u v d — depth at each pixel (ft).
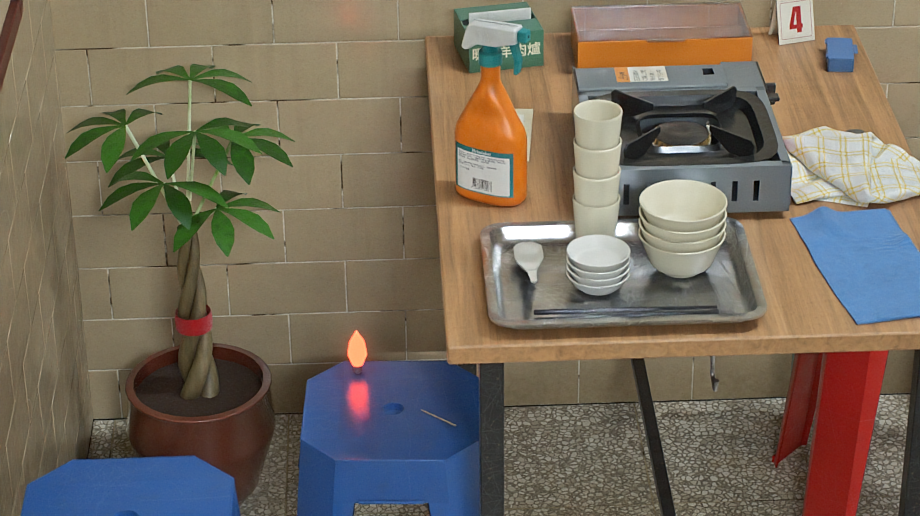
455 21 12.463
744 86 11.457
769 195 10.826
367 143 13.068
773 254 10.609
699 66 11.606
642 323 9.995
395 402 11.272
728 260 10.562
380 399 11.296
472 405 11.243
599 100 10.360
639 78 11.494
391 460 10.861
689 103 11.375
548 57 12.419
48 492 9.665
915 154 13.242
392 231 13.348
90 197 13.163
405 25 12.724
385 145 13.078
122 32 12.680
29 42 11.783
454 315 10.186
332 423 11.124
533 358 10.012
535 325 9.978
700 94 11.380
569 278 10.284
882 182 11.042
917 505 10.693
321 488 10.998
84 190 13.139
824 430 12.462
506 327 10.097
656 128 10.935
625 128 11.171
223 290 13.492
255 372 13.178
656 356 10.033
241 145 11.944
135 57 12.755
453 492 10.957
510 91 12.073
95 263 13.371
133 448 12.965
